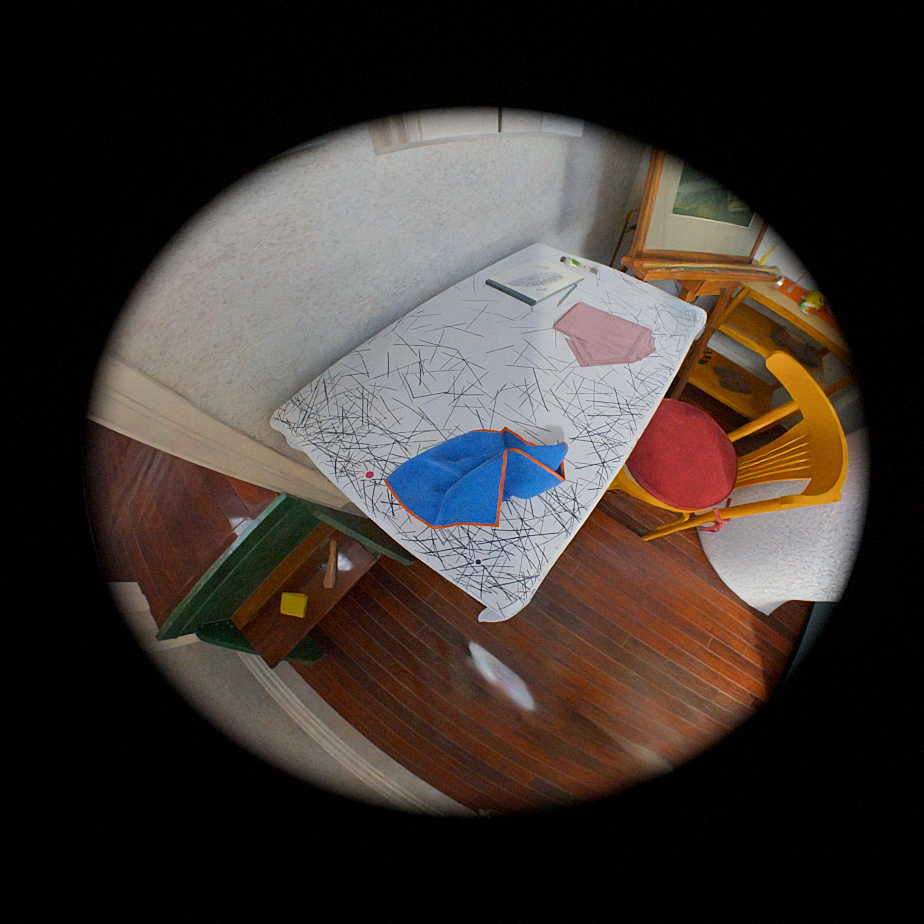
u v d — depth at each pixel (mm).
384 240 413
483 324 491
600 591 956
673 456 649
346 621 930
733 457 654
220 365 343
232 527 565
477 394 419
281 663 822
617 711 756
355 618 935
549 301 523
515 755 704
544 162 500
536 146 442
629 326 475
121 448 687
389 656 876
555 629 906
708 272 532
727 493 613
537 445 347
